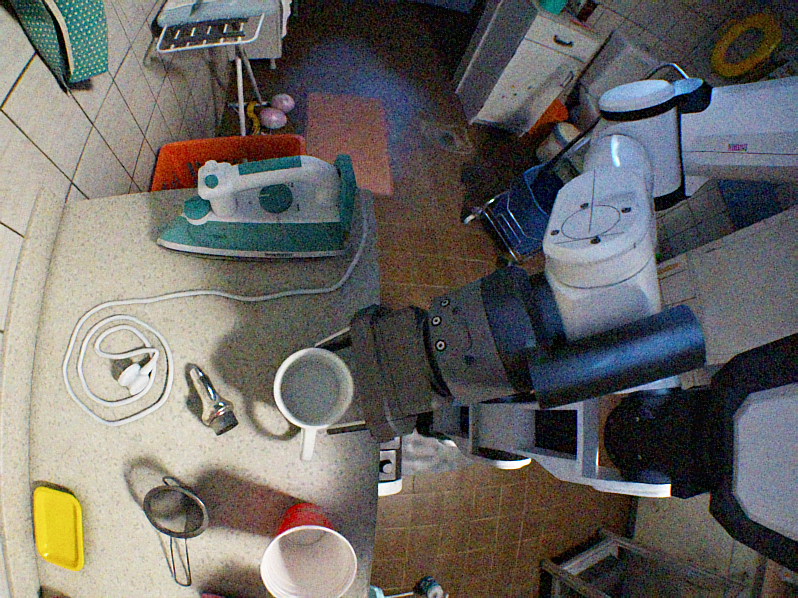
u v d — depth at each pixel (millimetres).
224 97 1502
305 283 424
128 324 423
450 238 1355
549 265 149
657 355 92
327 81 1530
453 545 1151
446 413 885
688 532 692
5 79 271
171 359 409
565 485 1159
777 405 88
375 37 1610
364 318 266
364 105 1487
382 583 1139
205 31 1022
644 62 701
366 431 393
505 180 1403
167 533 346
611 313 121
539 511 1149
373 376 252
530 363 147
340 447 391
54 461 397
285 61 1571
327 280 423
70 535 376
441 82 1526
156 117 779
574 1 654
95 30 314
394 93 1508
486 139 1448
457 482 1194
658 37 620
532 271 1322
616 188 116
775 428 87
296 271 426
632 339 103
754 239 499
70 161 470
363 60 1563
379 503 1196
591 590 755
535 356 146
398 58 1566
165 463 394
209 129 1312
